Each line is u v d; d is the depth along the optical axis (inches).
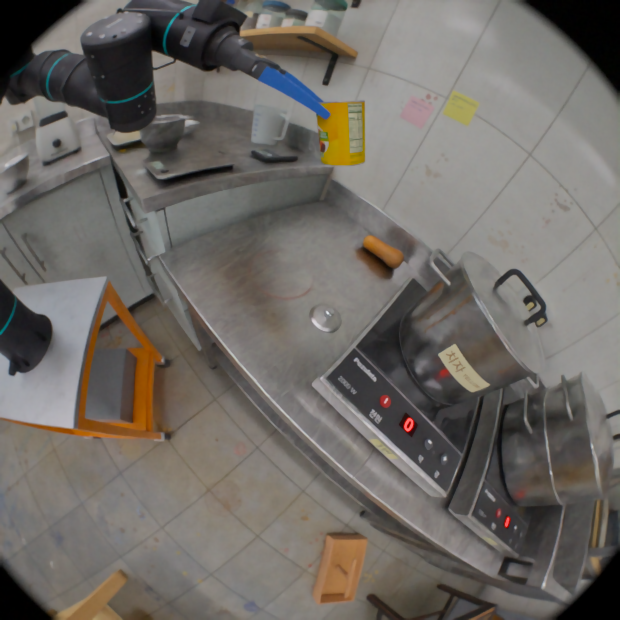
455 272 10.23
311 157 24.50
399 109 15.08
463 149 13.75
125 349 24.28
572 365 13.67
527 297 15.26
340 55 13.57
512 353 7.07
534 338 7.92
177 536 21.11
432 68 9.87
